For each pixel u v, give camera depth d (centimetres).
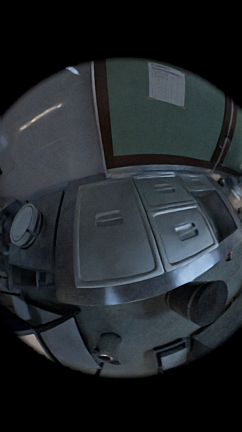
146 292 26.7
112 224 42.5
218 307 26.1
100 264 32.4
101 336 55.6
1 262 27.5
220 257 29.0
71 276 29.5
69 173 54.5
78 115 26.5
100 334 59.8
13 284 26.3
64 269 30.7
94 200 48.0
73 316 59.4
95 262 32.7
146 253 34.0
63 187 62.1
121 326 68.9
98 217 44.5
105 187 52.8
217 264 97.1
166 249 34.3
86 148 44.2
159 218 41.5
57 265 31.3
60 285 27.1
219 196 49.9
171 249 34.1
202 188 51.6
